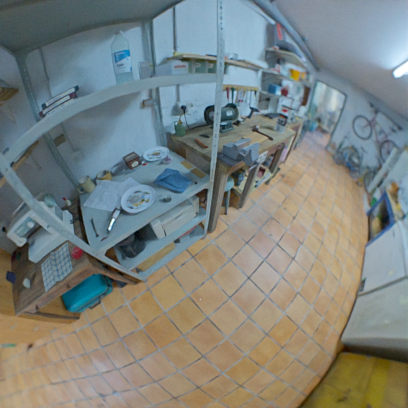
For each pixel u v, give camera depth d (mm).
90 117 566
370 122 999
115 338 785
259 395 354
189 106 906
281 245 1319
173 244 1140
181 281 1154
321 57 839
